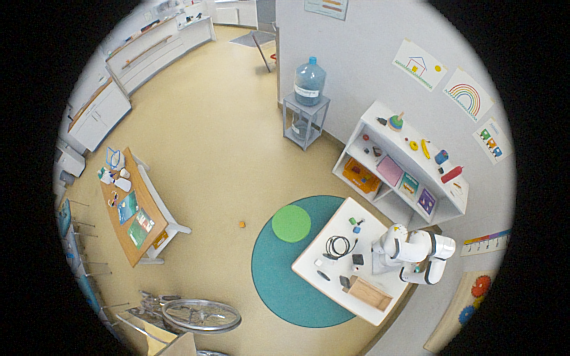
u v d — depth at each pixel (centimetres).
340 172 165.6
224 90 214.8
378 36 65.8
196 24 237.2
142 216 102.2
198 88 220.3
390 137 90.7
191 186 160.4
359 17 62.2
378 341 93.2
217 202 154.9
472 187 78.1
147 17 213.1
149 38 178.4
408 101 86.0
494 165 53.0
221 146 177.9
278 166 169.2
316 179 164.5
